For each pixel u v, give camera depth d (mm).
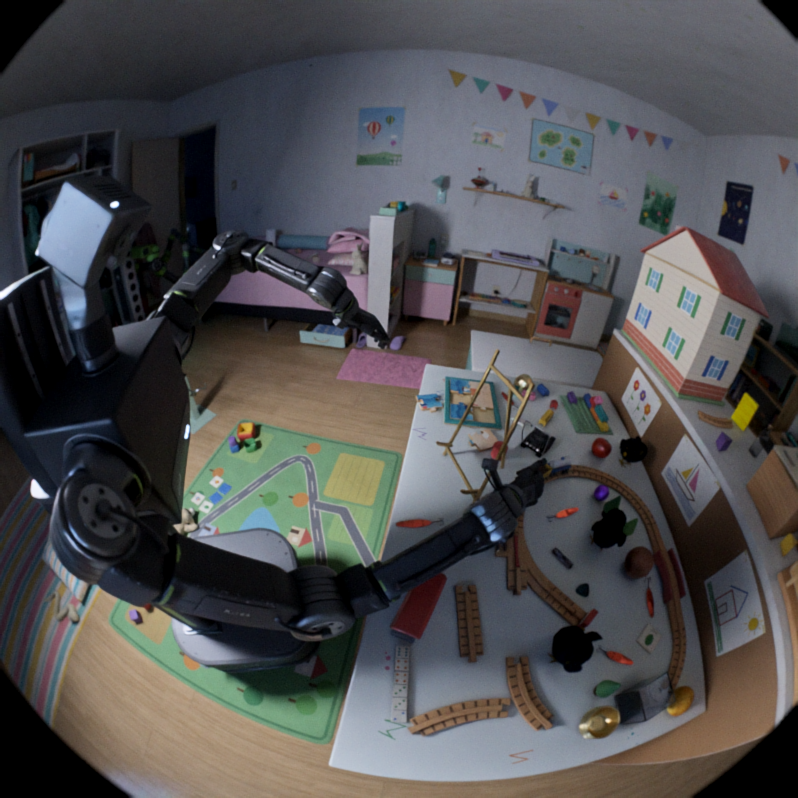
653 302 893
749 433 585
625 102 1780
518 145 2296
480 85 2021
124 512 183
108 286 2042
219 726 387
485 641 413
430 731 261
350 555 1076
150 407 308
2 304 126
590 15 801
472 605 470
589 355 1673
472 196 2630
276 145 2538
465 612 458
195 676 518
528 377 1081
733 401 1555
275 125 2416
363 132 2420
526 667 356
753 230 1371
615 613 426
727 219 1692
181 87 1872
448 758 217
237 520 1116
